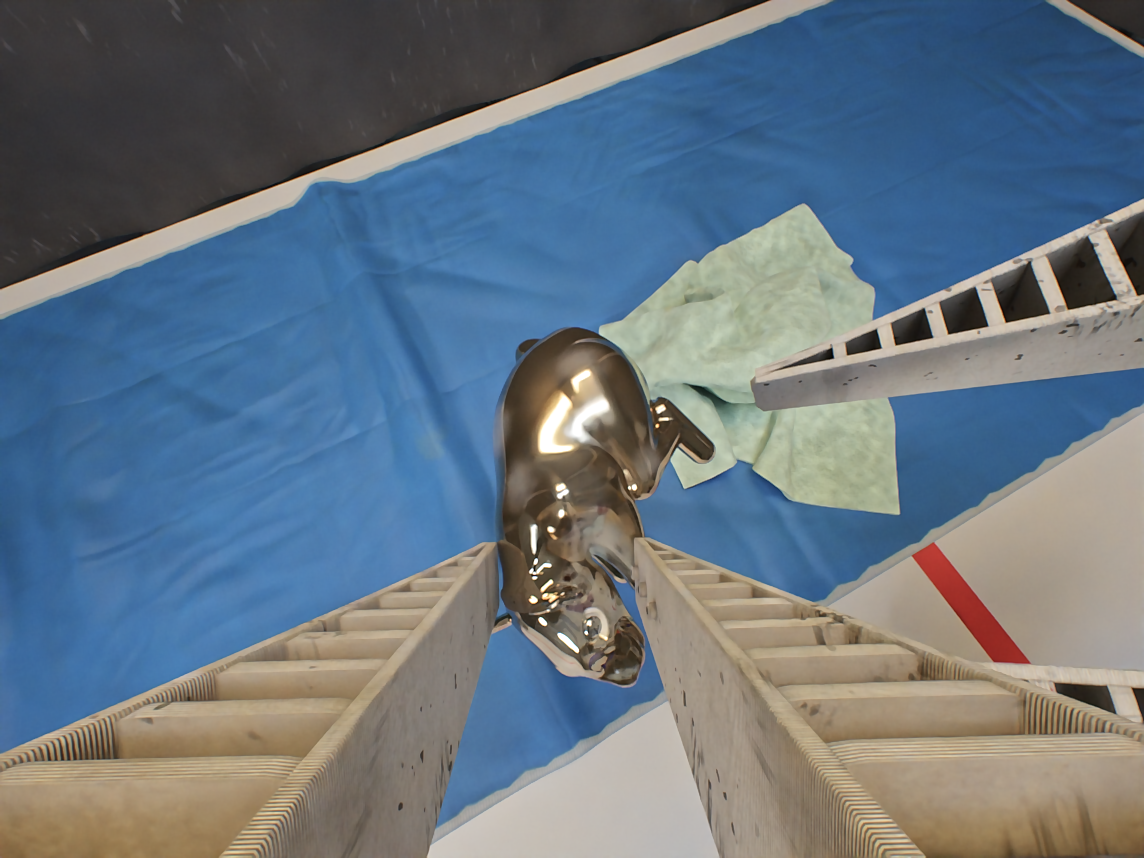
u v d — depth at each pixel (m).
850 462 0.309
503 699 0.268
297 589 0.295
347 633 0.066
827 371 0.114
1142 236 0.096
